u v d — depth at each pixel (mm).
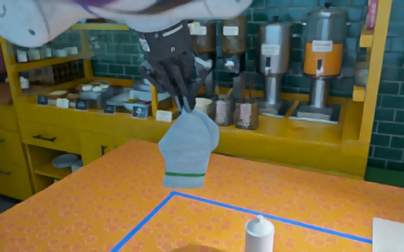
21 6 273
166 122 1659
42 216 1053
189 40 495
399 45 1761
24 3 270
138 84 2078
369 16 1376
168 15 263
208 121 628
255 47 2076
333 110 1781
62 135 2001
